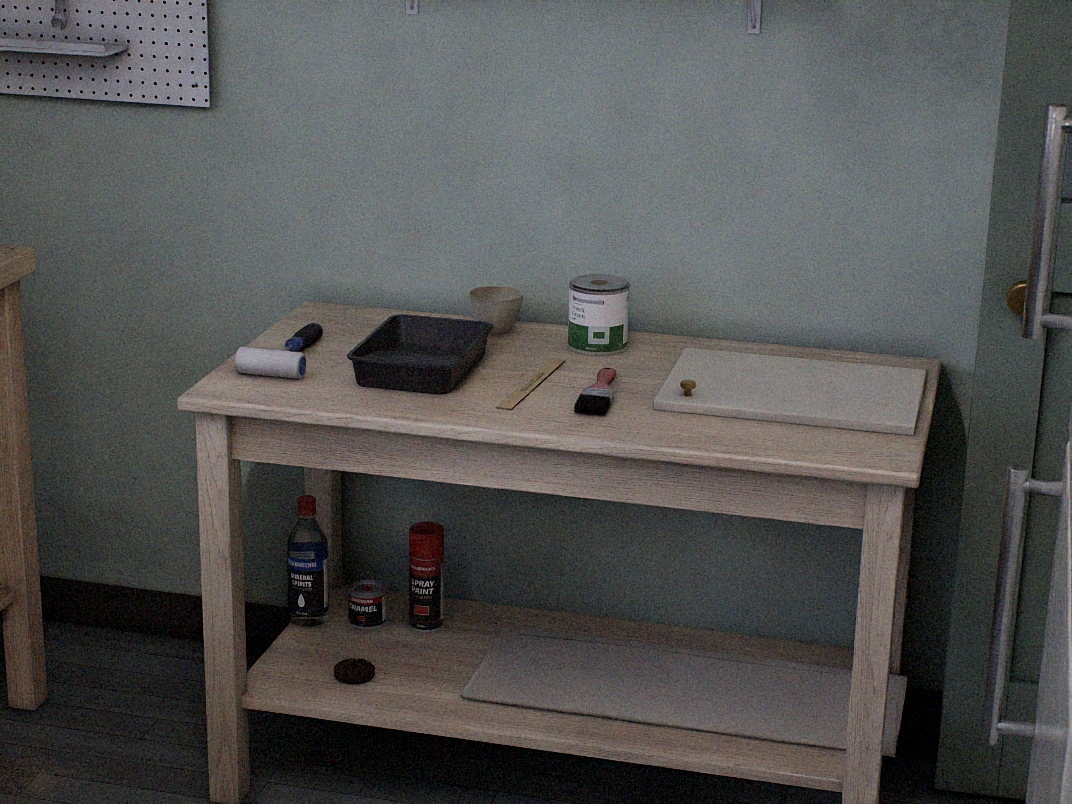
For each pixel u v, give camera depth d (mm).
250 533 4008
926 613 3706
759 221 3550
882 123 3442
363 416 3175
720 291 3608
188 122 3760
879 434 3141
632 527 3797
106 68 3741
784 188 3520
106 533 4091
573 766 3650
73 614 4168
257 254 3810
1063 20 3109
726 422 3181
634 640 3698
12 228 3923
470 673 3557
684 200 3571
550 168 3614
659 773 3632
